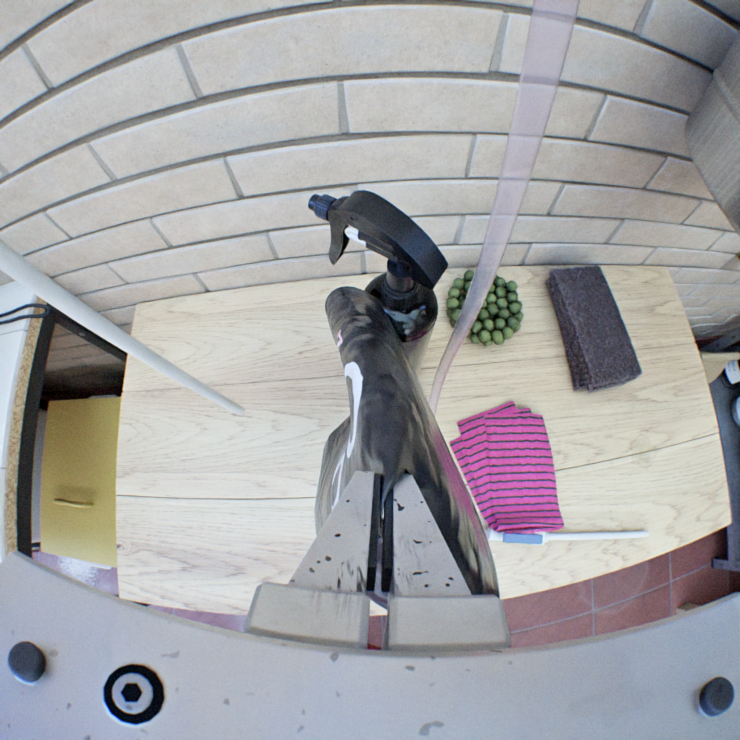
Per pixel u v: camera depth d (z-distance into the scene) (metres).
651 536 0.393
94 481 0.673
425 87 0.260
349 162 0.341
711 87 0.160
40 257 0.389
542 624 0.841
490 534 0.400
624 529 0.401
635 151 0.311
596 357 0.434
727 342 0.836
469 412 0.467
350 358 0.164
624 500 0.414
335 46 0.220
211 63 0.217
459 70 0.244
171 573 0.406
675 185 0.351
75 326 0.503
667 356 0.479
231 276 0.518
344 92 0.265
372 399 0.125
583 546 0.399
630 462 0.431
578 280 0.473
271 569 0.409
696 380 0.463
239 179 0.344
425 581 0.063
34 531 0.653
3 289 0.412
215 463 0.456
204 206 0.380
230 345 0.512
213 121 0.271
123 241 0.403
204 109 0.257
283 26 0.199
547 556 0.399
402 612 0.054
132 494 0.442
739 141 0.142
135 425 0.476
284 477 0.448
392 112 0.285
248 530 0.426
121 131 0.258
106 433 0.710
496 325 0.469
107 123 0.242
